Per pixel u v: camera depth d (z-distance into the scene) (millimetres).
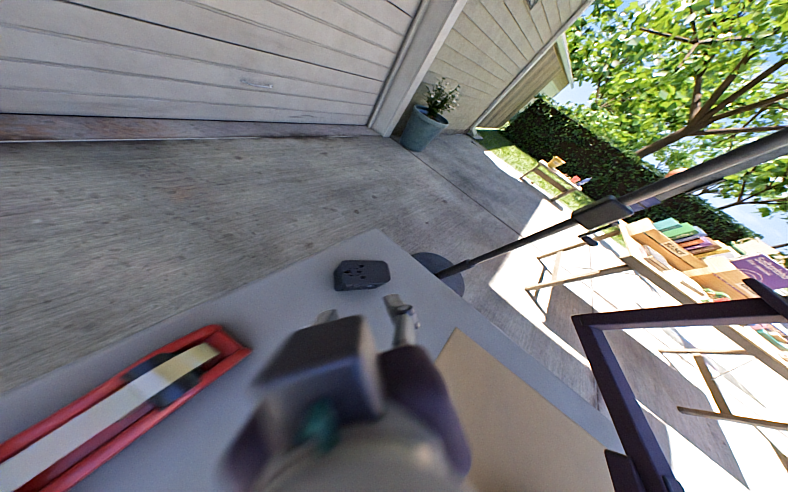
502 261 1809
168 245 853
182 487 164
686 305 238
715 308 220
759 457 1589
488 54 2234
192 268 838
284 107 1619
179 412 186
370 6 1360
